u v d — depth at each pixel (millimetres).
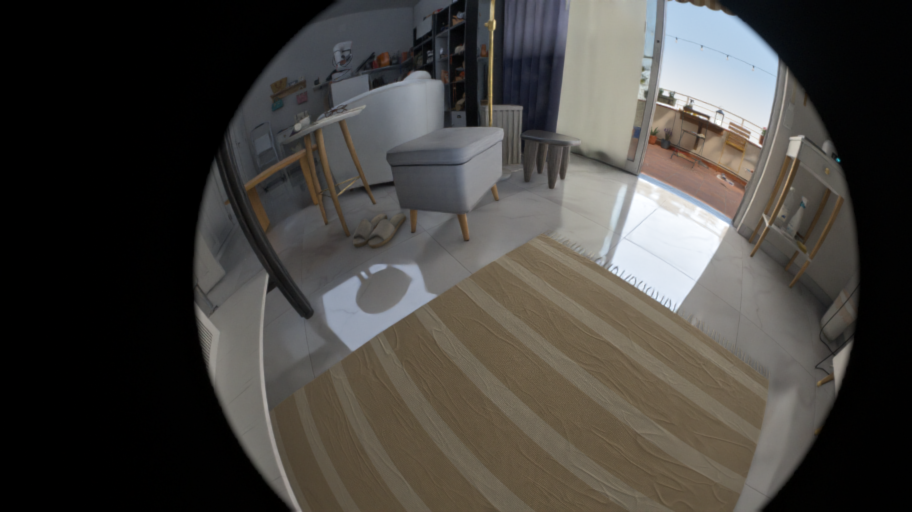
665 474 315
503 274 747
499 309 647
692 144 2850
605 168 1681
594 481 328
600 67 1247
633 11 747
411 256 803
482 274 744
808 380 367
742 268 860
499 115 1292
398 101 915
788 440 249
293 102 1621
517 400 463
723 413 393
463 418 424
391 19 1794
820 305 657
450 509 271
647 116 1293
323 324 550
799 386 369
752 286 765
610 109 1455
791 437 250
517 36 1107
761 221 944
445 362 518
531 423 426
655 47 899
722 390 443
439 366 509
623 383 492
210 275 486
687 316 646
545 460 367
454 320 609
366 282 696
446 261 790
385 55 2124
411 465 328
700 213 1265
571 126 1744
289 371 407
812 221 620
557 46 997
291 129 1736
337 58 1134
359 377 453
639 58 1021
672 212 1204
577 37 1163
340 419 361
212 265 493
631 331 603
